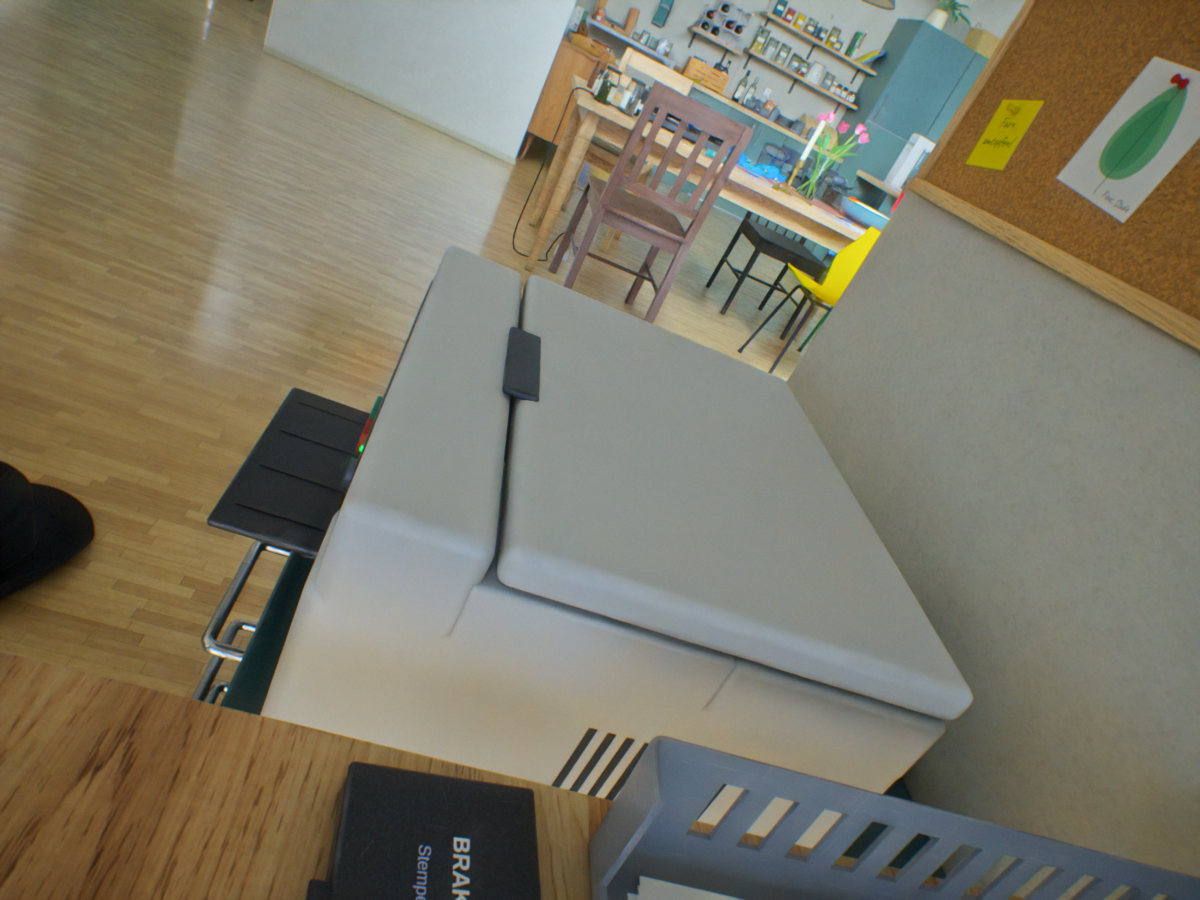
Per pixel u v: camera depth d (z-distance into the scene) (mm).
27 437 1352
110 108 2810
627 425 502
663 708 400
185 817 255
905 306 938
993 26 7345
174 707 285
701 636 375
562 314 624
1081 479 620
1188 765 476
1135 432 589
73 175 2248
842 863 362
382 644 367
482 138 4976
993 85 904
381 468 356
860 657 395
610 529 390
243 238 2393
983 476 722
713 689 395
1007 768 593
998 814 586
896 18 7270
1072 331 681
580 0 7064
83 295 1776
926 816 320
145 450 1453
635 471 454
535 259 3329
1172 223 609
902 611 454
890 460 862
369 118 4409
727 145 2818
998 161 844
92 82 2952
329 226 2784
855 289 1066
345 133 3920
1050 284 725
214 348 1830
